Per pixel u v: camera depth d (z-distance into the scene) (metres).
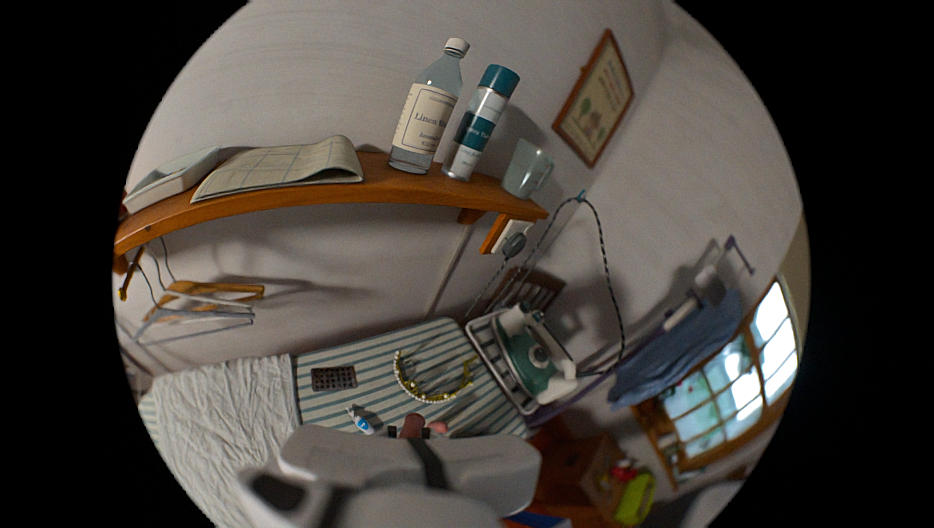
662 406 0.556
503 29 0.161
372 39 0.120
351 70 0.150
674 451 0.380
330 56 0.113
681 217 0.481
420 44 0.158
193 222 0.061
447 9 0.108
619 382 0.607
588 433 0.910
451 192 0.252
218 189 0.074
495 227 0.371
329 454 0.081
